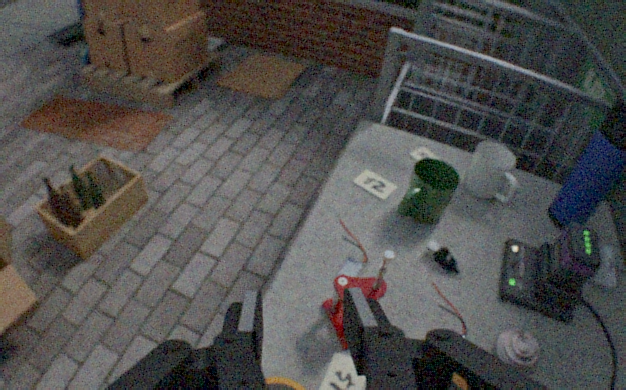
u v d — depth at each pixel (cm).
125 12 203.0
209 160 187.4
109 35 206.8
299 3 253.5
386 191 64.9
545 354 45.2
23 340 107.3
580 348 46.0
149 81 216.3
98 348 112.0
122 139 190.9
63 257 135.1
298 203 173.0
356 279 43.3
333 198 62.8
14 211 147.2
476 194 66.6
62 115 201.8
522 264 54.3
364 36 254.5
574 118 104.4
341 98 245.3
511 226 62.6
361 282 43.1
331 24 256.6
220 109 221.7
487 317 49.1
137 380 9.2
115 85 218.8
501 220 63.5
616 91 73.1
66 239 132.4
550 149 118.6
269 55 282.8
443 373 11.5
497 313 49.7
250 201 170.3
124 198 146.6
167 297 130.8
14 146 178.9
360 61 268.1
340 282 42.9
